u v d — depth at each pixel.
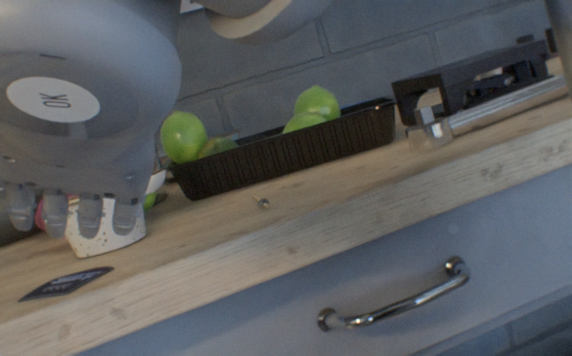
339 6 1.359
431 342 0.716
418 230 0.709
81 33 0.231
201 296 0.587
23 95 0.257
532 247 0.750
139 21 0.241
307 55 1.342
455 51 1.436
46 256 0.786
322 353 0.681
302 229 0.612
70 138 0.284
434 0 1.419
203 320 0.646
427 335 0.715
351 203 0.625
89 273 0.617
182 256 0.590
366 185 0.659
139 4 0.247
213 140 0.892
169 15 0.262
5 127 0.283
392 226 0.638
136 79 0.246
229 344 0.654
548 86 0.808
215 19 0.257
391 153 0.794
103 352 0.620
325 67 1.353
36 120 0.273
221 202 0.802
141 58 0.242
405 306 0.656
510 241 0.741
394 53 1.395
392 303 0.658
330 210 0.620
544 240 0.754
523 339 1.500
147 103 0.259
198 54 1.280
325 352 0.682
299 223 0.611
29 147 0.303
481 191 0.664
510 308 0.743
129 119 0.268
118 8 0.237
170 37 0.262
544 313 1.515
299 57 1.337
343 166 0.802
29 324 0.547
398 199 0.639
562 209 0.760
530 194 0.747
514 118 0.786
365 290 0.693
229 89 1.298
